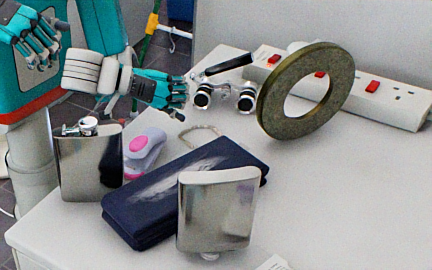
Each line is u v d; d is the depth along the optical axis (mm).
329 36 1050
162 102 903
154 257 805
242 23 1142
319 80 966
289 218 824
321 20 1041
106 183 858
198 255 799
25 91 1039
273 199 851
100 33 1041
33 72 1026
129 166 901
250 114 981
